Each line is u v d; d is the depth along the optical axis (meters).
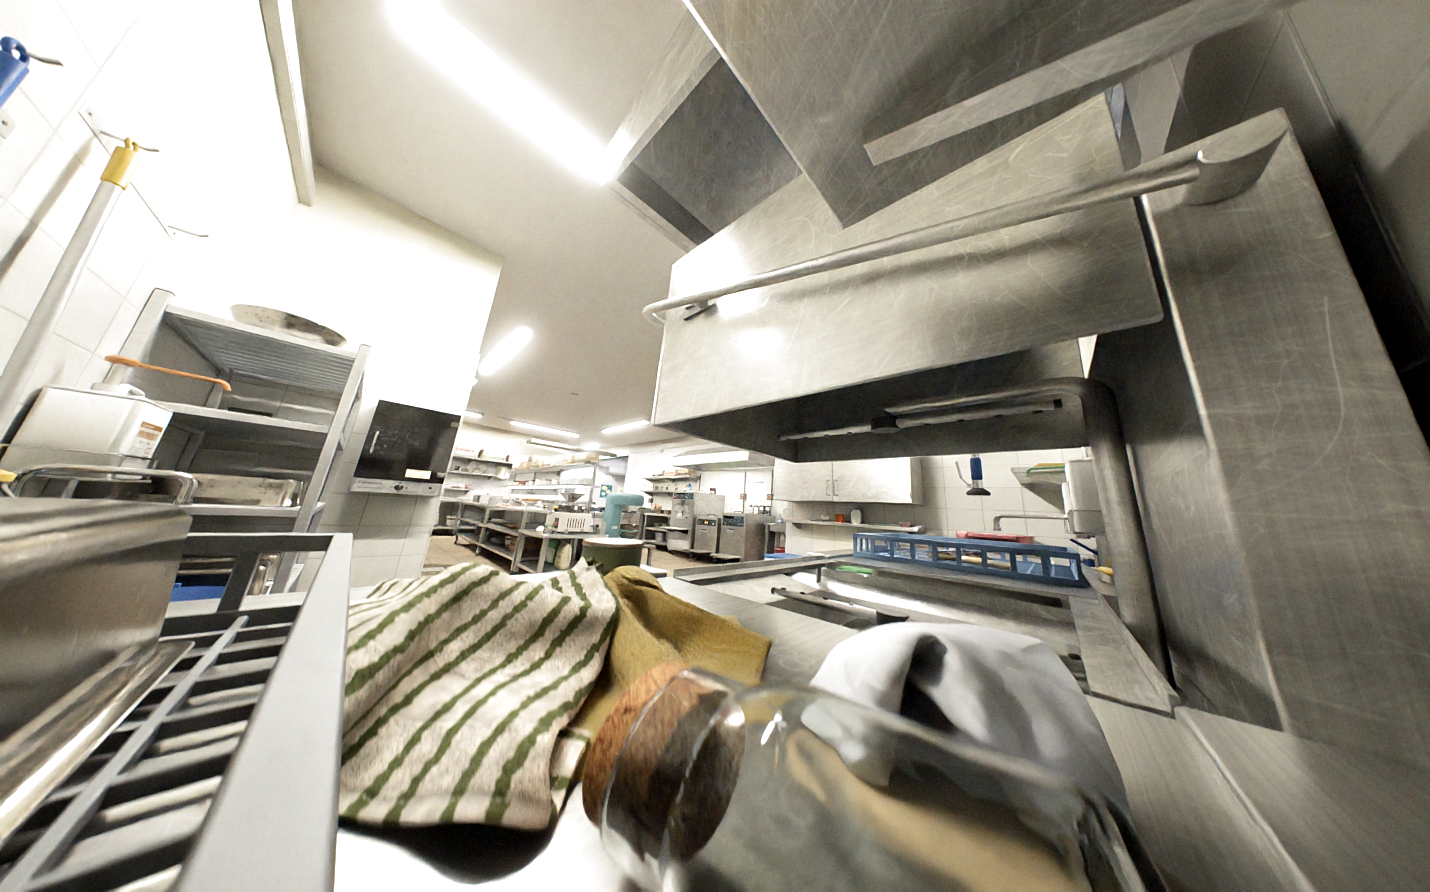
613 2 1.120
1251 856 0.133
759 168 1.072
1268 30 0.299
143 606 0.172
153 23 0.718
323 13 1.189
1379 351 0.212
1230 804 0.158
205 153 0.980
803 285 0.545
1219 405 0.248
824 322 0.501
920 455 0.906
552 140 1.560
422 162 1.703
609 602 0.265
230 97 1.004
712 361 0.658
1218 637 0.276
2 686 0.101
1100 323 0.300
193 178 0.945
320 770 0.052
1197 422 0.257
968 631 0.208
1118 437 0.471
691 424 0.827
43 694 0.118
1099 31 0.172
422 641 0.186
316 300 1.695
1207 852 0.133
